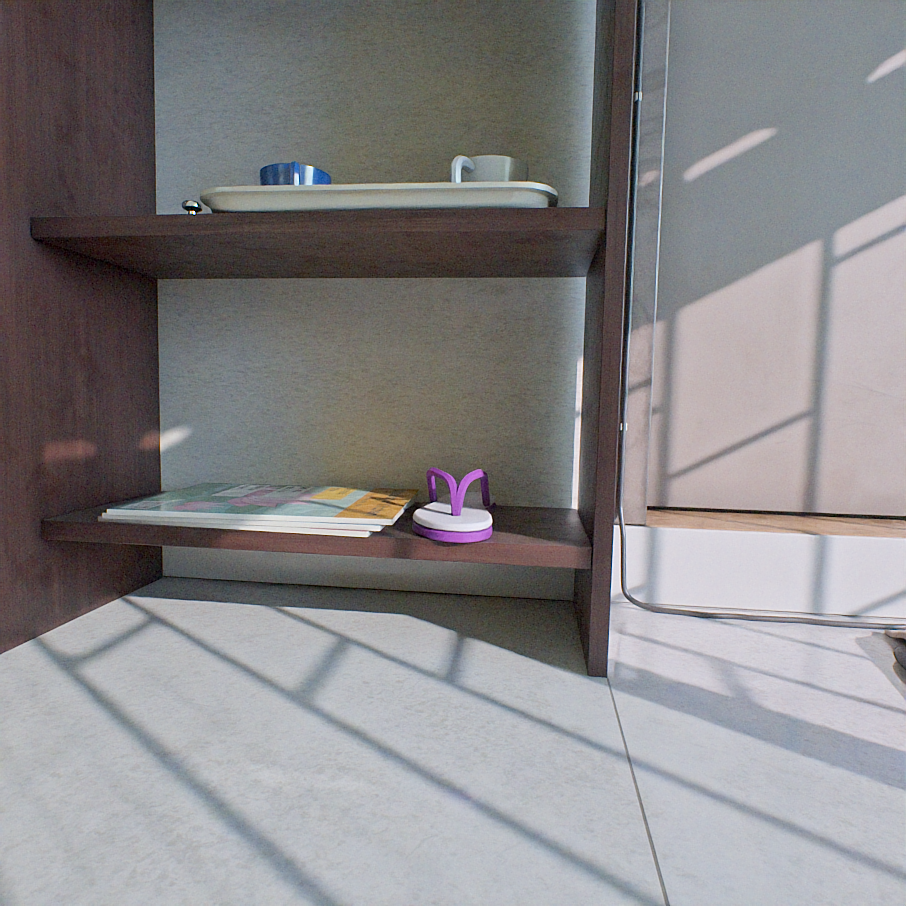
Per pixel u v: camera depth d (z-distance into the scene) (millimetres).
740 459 786
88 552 642
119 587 693
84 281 624
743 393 779
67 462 609
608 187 488
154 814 338
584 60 677
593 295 583
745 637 618
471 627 630
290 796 357
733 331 775
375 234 522
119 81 664
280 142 726
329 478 752
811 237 754
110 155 655
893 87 730
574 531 578
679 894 291
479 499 650
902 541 672
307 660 542
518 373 714
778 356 770
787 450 778
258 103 726
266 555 758
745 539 693
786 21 738
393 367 731
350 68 709
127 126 680
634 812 349
